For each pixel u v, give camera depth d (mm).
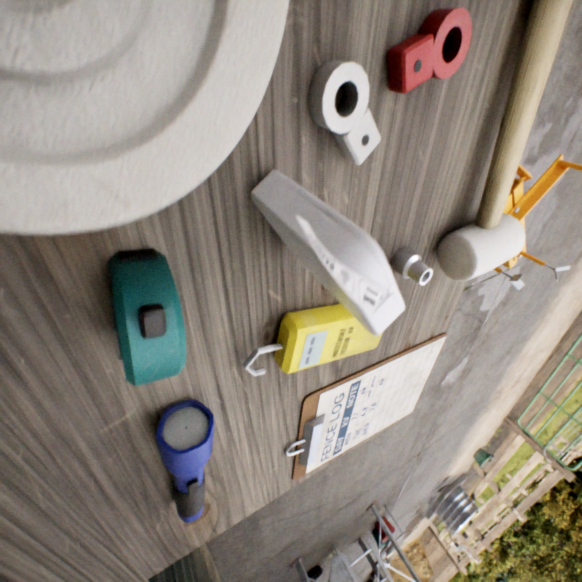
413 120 292
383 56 245
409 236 379
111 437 306
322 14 208
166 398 316
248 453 453
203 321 290
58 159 98
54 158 98
